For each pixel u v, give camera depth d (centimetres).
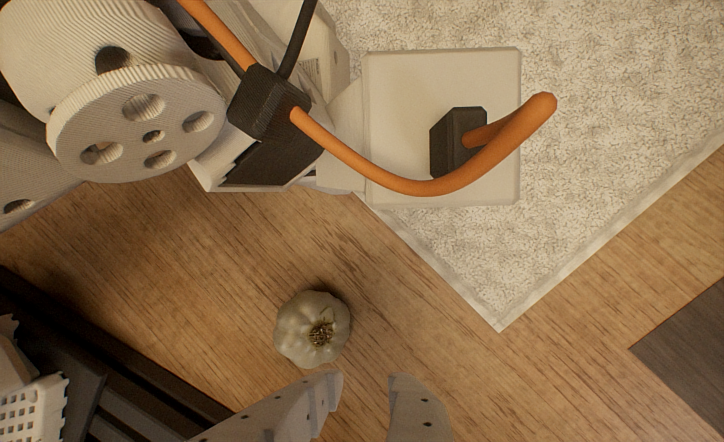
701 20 17.4
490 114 7.6
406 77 7.5
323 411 9.5
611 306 19.6
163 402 23.8
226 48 5.5
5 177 5.3
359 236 22.6
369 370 23.1
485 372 21.4
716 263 18.3
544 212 19.6
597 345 19.9
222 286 25.1
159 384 25.1
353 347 23.2
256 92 5.5
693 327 18.7
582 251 19.3
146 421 22.4
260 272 24.4
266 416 7.6
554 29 18.9
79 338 26.3
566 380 20.4
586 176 19.0
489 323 20.8
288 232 23.7
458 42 20.0
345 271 22.9
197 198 25.1
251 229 24.3
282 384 24.6
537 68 19.2
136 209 26.3
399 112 7.6
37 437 21.8
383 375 22.9
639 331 19.3
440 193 5.4
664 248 18.8
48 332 25.2
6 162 5.1
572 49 18.7
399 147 7.7
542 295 20.0
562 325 20.2
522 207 19.9
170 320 26.4
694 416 19.0
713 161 18.0
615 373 19.8
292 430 8.0
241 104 5.6
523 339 20.7
